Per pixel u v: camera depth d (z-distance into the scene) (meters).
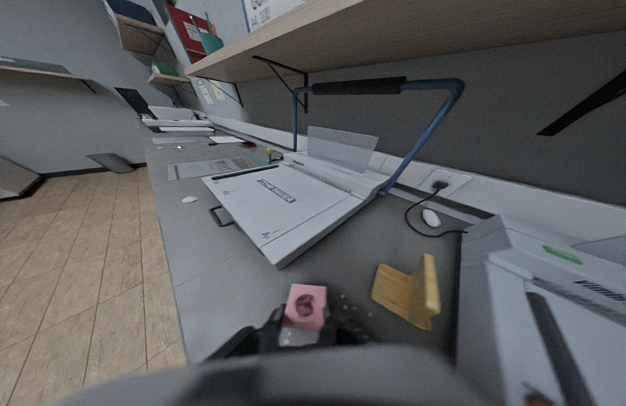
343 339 0.108
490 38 0.194
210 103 1.220
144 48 1.351
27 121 1.372
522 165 0.264
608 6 0.132
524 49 0.202
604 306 0.158
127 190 1.562
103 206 1.307
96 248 0.947
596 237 0.236
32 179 1.460
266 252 0.185
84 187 1.544
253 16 0.284
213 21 0.602
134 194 1.508
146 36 1.085
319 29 0.210
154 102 1.818
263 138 0.854
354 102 0.403
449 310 0.195
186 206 0.342
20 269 0.802
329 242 0.281
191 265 0.219
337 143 0.375
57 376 0.512
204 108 1.425
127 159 1.973
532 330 0.135
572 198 0.229
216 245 0.254
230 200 0.281
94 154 1.729
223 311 0.173
